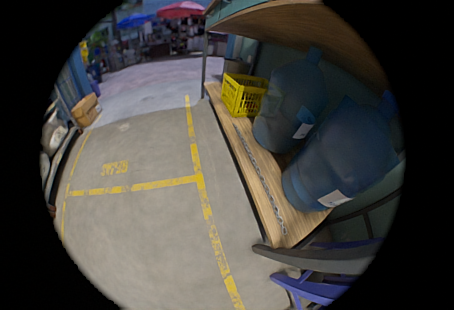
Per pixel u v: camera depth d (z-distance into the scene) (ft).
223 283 0.971
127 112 2.863
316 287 0.384
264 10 0.375
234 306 0.700
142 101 3.313
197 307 0.644
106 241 0.912
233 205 1.746
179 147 2.289
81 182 1.289
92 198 1.230
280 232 1.017
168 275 0.927
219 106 2.323
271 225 1.066
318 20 0.201
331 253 0.319
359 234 0.760
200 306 0.664
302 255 0.511
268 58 2.458
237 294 0.852
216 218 1.588
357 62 0.314
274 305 0.652
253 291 0.883
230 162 2.239
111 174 1.641
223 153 2.348
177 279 0.917
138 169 1.843
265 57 2.548
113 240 0.980
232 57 3.698
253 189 1.315
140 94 3.674
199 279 0.977
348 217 1.003
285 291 0.818
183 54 13.409
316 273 0.932
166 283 0.833
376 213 0.552
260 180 1.390
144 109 3.006
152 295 0.621
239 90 1.673
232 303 0.740
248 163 1.534
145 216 1.396
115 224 1.155
